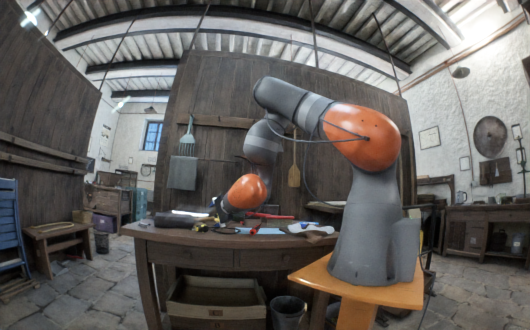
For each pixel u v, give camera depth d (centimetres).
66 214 119.1
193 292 87.9
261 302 79.3
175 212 109.0
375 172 45.2
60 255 95.7
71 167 131.4
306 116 55.3
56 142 103.7
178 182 109.1
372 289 31.1
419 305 20.6
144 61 343.9
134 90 472.9
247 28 263.8
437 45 232.1
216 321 67.4
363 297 28.7
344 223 45.2
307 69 153.5
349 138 41.0
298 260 74.9
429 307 90.3
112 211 249.3
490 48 116.4
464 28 154.2
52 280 60.0
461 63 188.2
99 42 234.5
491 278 78.6
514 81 90.0
